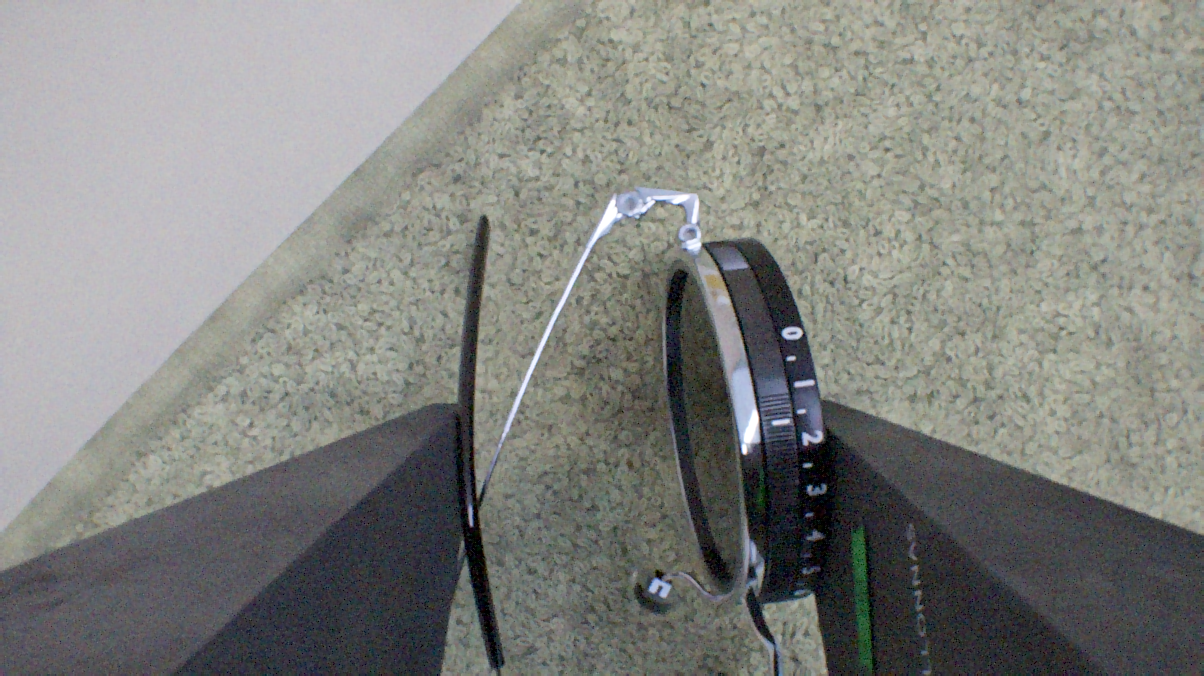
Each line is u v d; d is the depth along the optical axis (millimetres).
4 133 165
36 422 165
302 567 66
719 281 113
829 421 114
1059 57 156
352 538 78
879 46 156
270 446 160
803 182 157
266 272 160
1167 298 155
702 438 135
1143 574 59
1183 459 155
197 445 160
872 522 90
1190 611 52
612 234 158
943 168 156
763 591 114
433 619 110
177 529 72
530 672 159
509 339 159
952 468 88
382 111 163
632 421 158
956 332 156
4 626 53
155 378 160
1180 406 155
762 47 157
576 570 159
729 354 107
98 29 165
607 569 158
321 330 159
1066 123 156
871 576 90
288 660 63
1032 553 63
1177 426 155
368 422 159
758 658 158
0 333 165
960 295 156
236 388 160
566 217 158
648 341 158
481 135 158
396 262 159
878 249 157
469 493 119
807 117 157
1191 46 155
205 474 160
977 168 156
